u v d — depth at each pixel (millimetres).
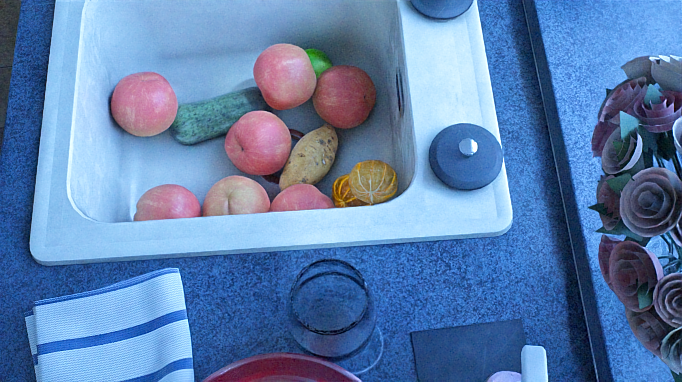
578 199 777
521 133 854
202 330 770
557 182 829
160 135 1065
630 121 554
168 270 771
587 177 787
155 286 764
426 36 899
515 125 858
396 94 967
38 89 887
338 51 1097
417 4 903
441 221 805
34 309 763
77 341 753
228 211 942
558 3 876
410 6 917
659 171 526
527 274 788
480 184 808
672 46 850
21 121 870
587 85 831
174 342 745
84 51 912
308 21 1040
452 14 896
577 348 756
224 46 1075
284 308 778
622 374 706
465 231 799
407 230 800
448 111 858
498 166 815
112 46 1009
